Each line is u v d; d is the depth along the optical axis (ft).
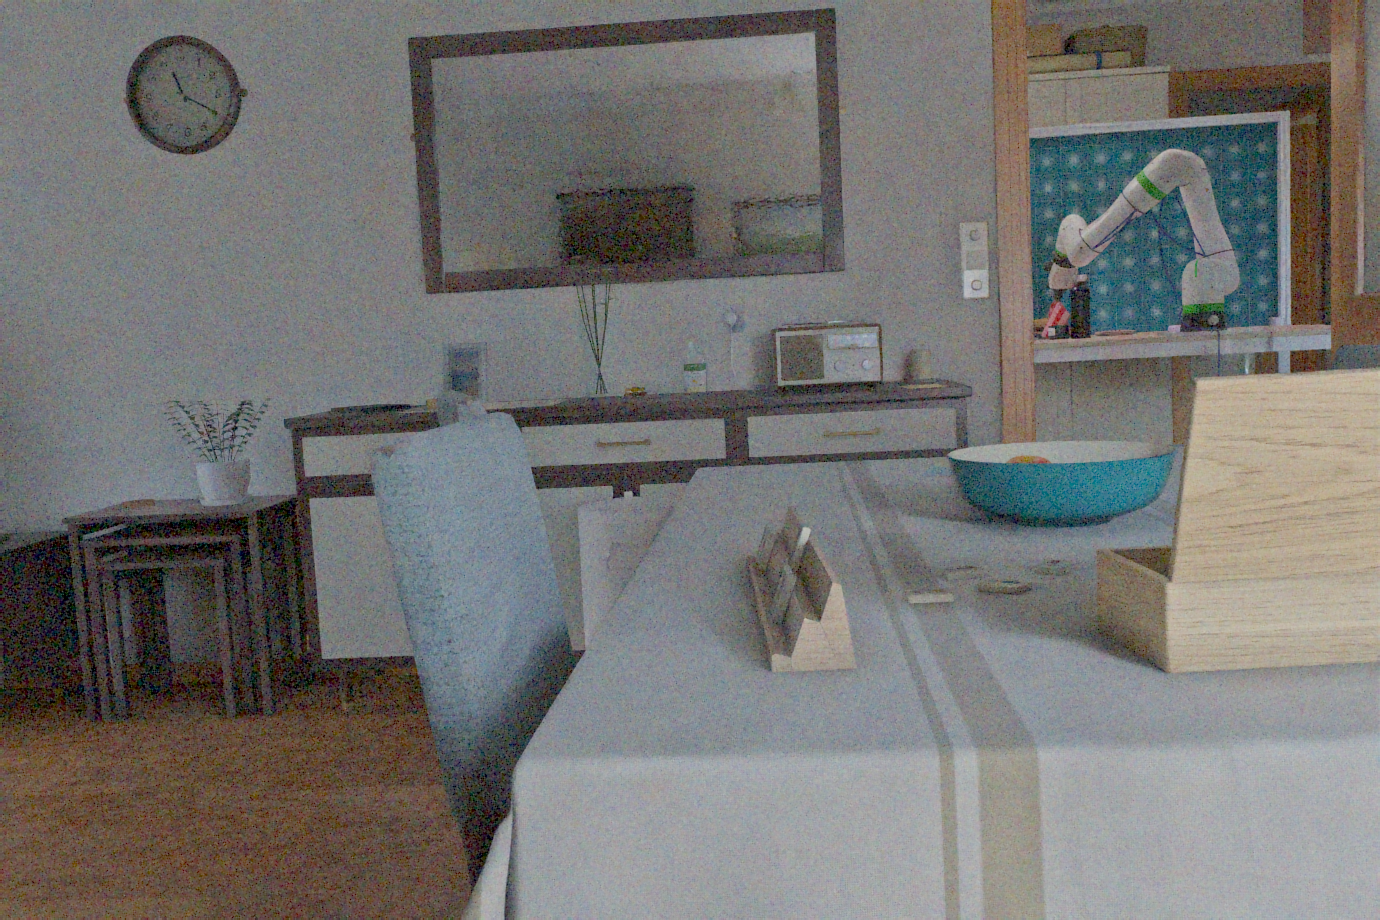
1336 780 2.343
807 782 2.418
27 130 12.874
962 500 5.700
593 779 2.451
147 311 12.977
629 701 2.825
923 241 12.352
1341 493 2.705
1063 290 16.808
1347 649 2.830
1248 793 2.355
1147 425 19.950
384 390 12.885
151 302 12.964
